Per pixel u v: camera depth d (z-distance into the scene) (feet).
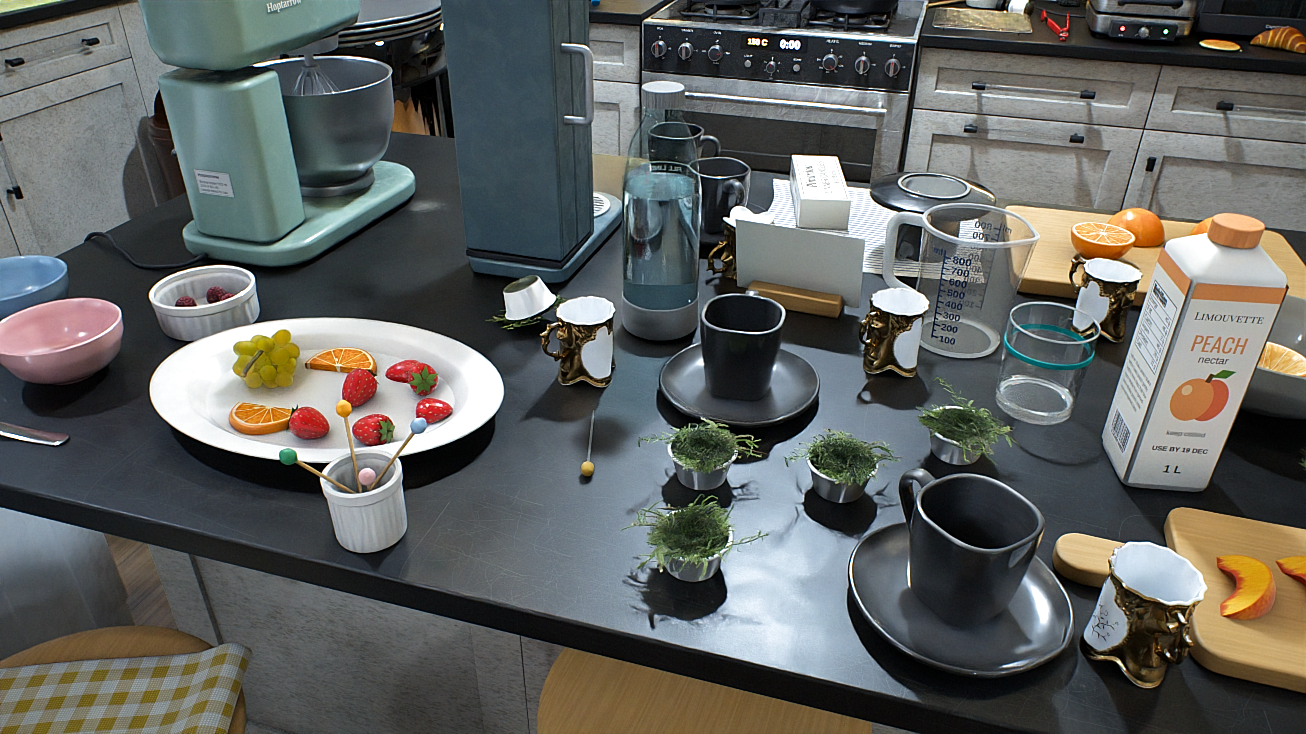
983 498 2.287
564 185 3.624
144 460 2.785
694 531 2.406
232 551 2.513
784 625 2.256
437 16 6.265
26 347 3.195
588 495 2.667
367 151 4.237
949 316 3.268
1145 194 8.153
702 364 3.239
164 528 2.551
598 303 3.174
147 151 10.087
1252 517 2.615
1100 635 2.141
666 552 2.322
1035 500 2.669
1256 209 7.978
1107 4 7.718
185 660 3.212
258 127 3.639
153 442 2.862
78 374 3.061
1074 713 2.046
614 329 3.499
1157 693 2.094
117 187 9.813
